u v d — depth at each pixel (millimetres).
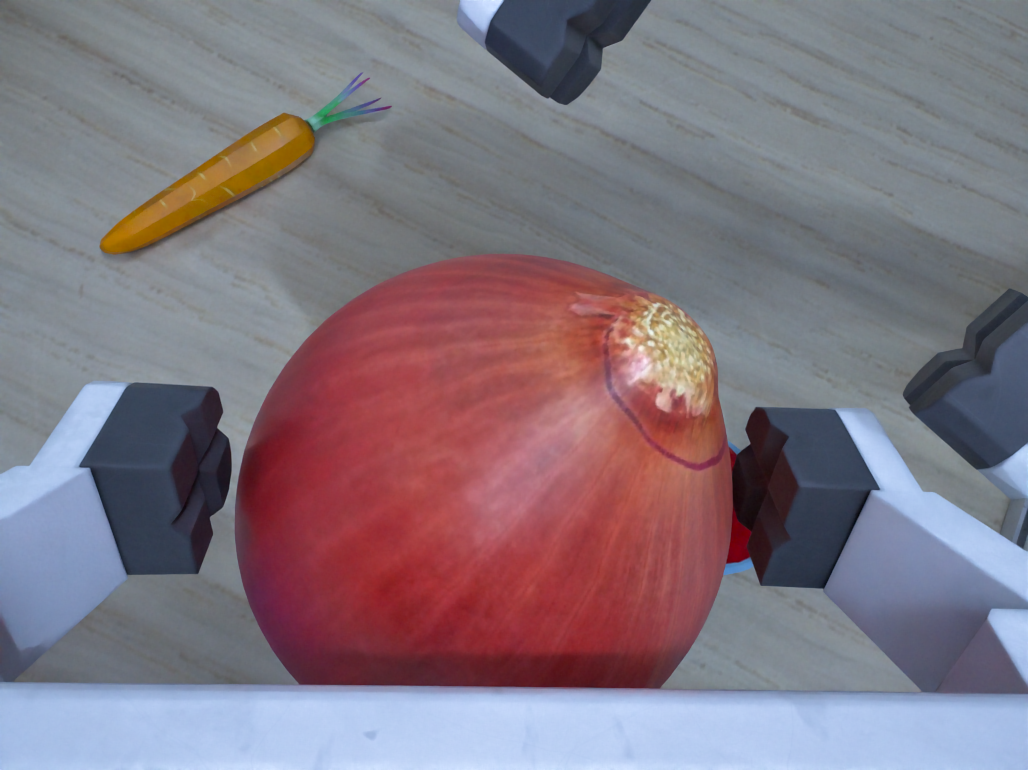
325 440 89
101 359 462
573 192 513
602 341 84
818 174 533
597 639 87
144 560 93
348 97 513
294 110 507
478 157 512
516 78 528
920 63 560
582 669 88
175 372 464
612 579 85
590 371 83
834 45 557
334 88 513
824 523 93
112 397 93
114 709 54
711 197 522
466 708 56
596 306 87
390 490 84
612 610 86
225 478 104
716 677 455
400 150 508
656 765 53
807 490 90
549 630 85
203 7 517
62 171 484
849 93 550
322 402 91
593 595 85
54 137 488
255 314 476
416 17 530
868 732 56
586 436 82
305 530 88
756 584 469
